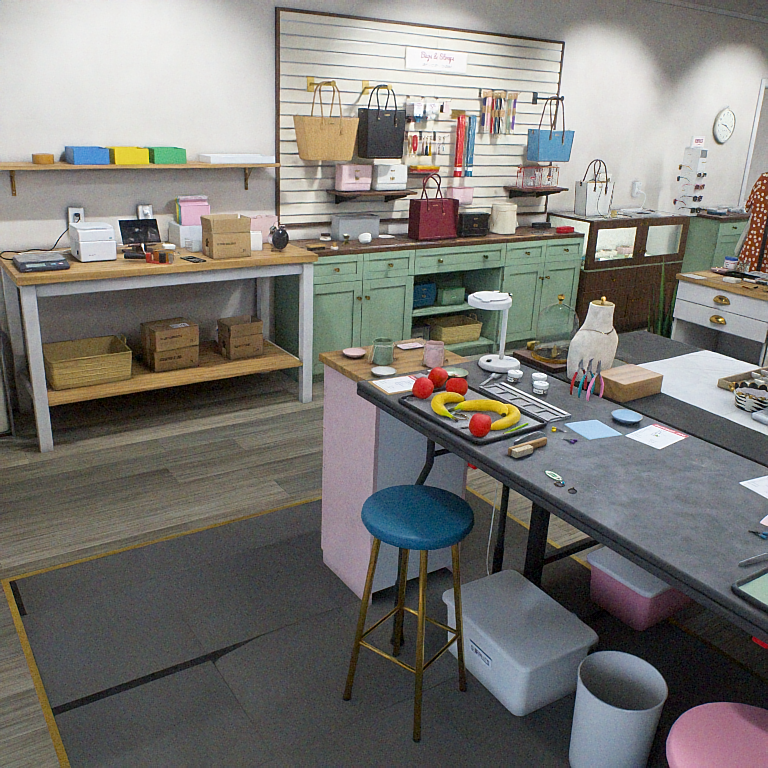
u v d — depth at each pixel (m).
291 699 2.312
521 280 5.617
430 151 5.169
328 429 2.802
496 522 3.369
